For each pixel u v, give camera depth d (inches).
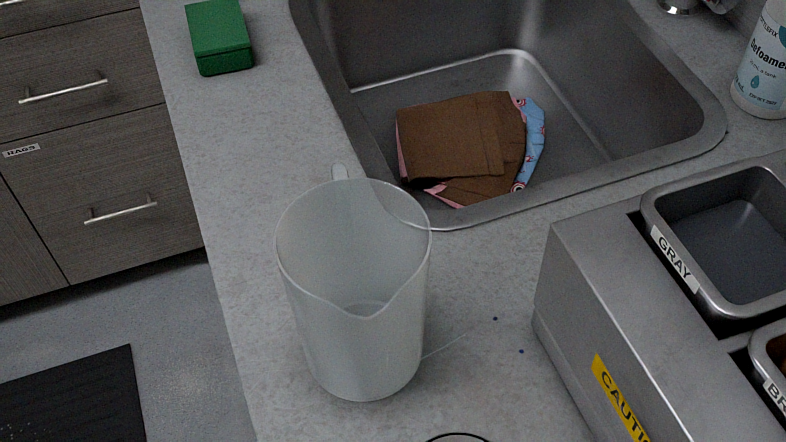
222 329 65.88
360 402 23.17
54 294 68.49
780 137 29.85
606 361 19.48
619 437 20.07
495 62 42.92
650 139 34.60
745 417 16.84
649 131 34.52
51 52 47.97
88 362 63.89
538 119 39.73
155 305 67.55
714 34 33.92
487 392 23.30
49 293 68.57
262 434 22.59
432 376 23.67
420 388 23.42
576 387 21.95
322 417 22.89
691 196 20.45
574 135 39.19
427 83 41.92
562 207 27.83
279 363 24.05
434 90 41.55
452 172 36.39
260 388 23.53
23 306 67.75
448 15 40.60
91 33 47.98
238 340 24.60
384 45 40.47
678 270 18.73
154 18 35.43
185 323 66.33
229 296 25.67
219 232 27.41
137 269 70.05
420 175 36.16
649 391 17.69
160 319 66.63
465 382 23.52
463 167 36.46
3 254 58.96
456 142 37.14
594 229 20.21
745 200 21.48
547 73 41.98
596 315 19.25
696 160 29.17
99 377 62.99
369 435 22.51
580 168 37.74
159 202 60.78
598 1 35.83
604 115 37.69
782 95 29.37
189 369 63.52
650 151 29.29
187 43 34.23
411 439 22.40
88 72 49.94
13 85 48.71
